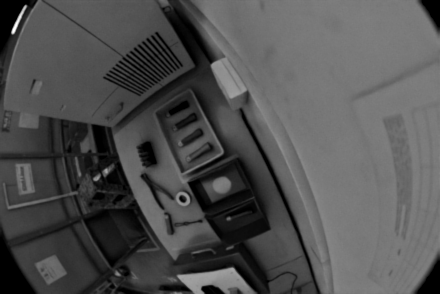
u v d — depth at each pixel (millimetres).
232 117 596
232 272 401
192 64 569
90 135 1450
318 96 99
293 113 166
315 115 119
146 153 588
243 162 585
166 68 507
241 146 588
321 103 100
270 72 164
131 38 278
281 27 86
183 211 613
